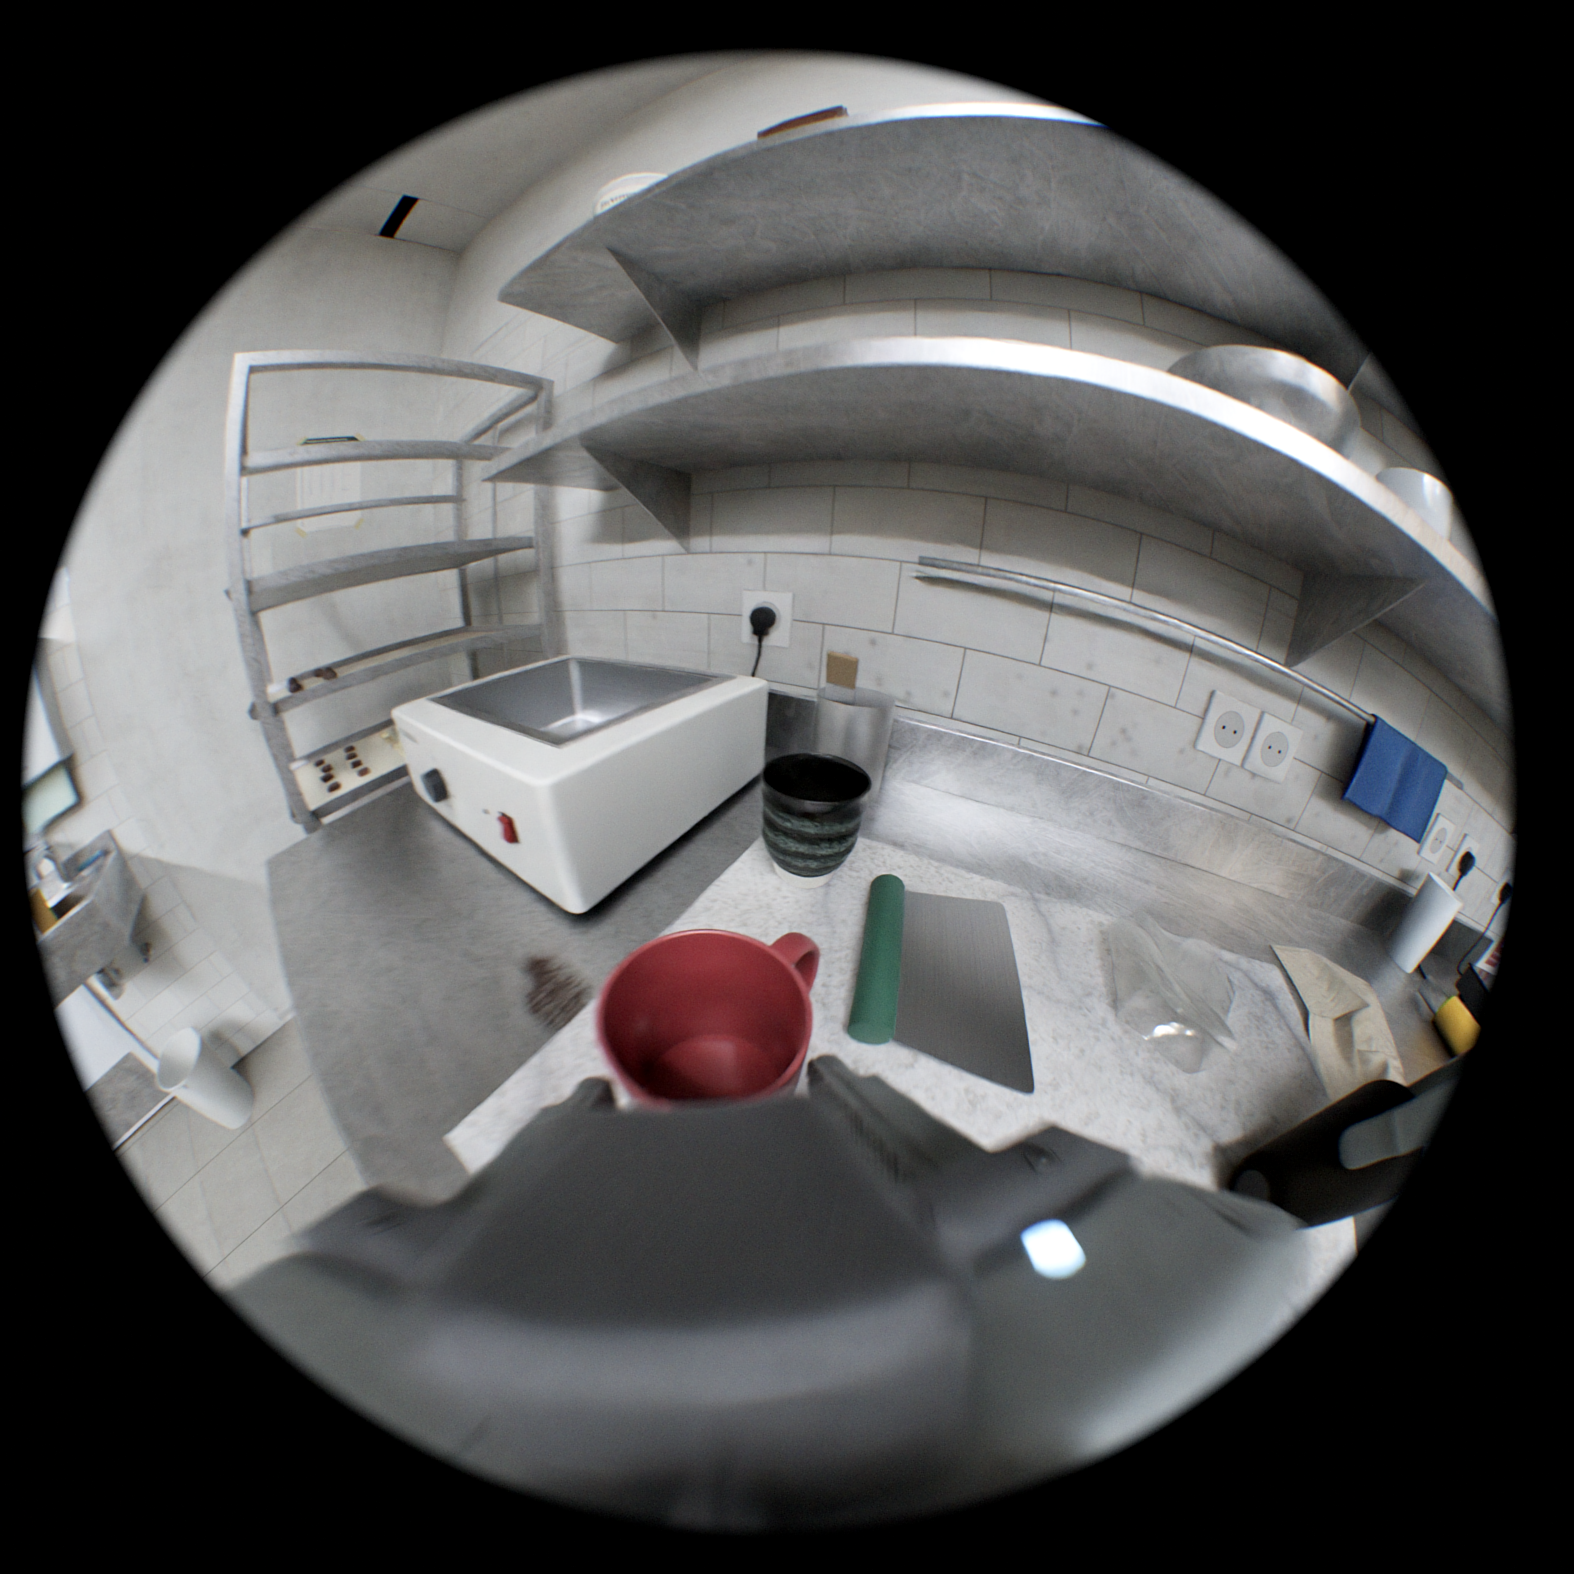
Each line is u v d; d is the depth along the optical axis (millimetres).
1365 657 158
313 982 194
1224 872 367
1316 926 249
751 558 558
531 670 545
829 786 348
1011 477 354
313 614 678
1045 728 468
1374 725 154
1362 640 155
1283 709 270
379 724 768
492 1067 192
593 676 595
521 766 266
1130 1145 128
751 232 202
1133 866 402
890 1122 75
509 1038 213
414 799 456
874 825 469
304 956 210
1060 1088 172
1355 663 173
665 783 368
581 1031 208
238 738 550
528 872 320
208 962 450
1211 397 88
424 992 225
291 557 550
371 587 820
